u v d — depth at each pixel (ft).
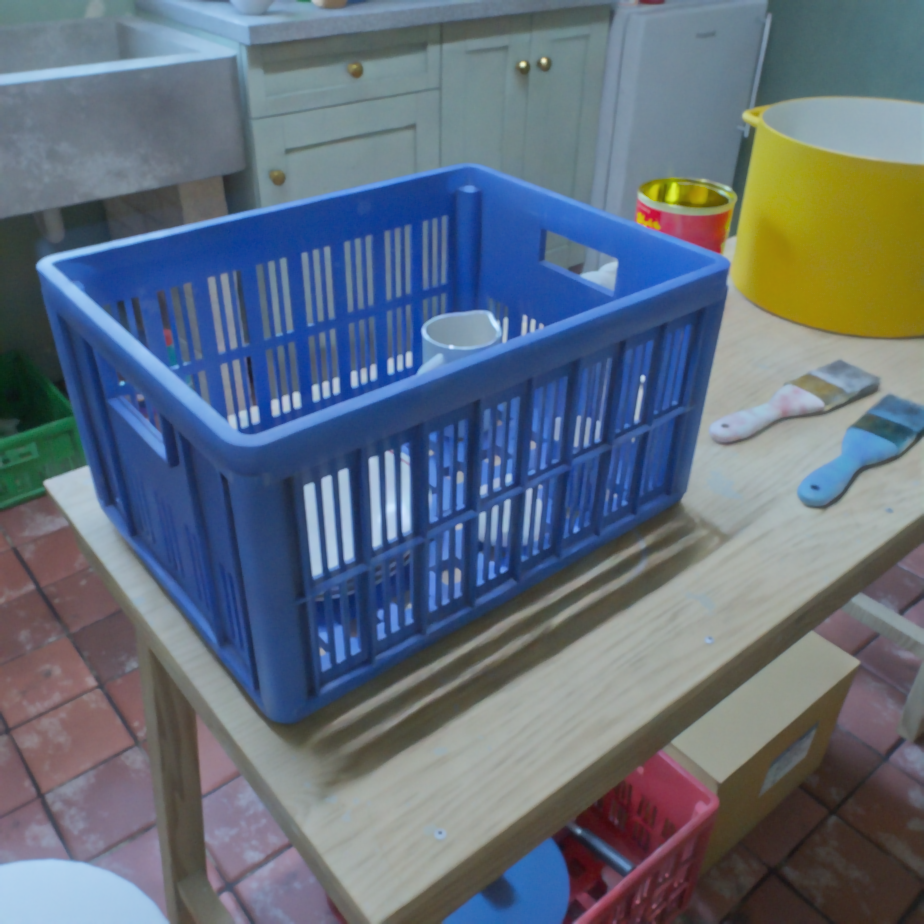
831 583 2.290
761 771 4.072
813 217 3.272
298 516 1.583
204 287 2.325
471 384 1.713
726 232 3.436
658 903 3.823
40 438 6.307
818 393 2.957
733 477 2.653
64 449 6.487
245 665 1.918
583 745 1.860
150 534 2.171
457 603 2.061
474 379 1.712
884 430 2.780
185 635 2.093
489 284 2.833
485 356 1.714
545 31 7.412
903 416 2.859
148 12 6.804
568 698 1.961
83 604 5.657
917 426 2.802
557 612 2.178
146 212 6.772
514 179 2.601
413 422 1.659
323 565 1.715
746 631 2.137
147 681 2.910
